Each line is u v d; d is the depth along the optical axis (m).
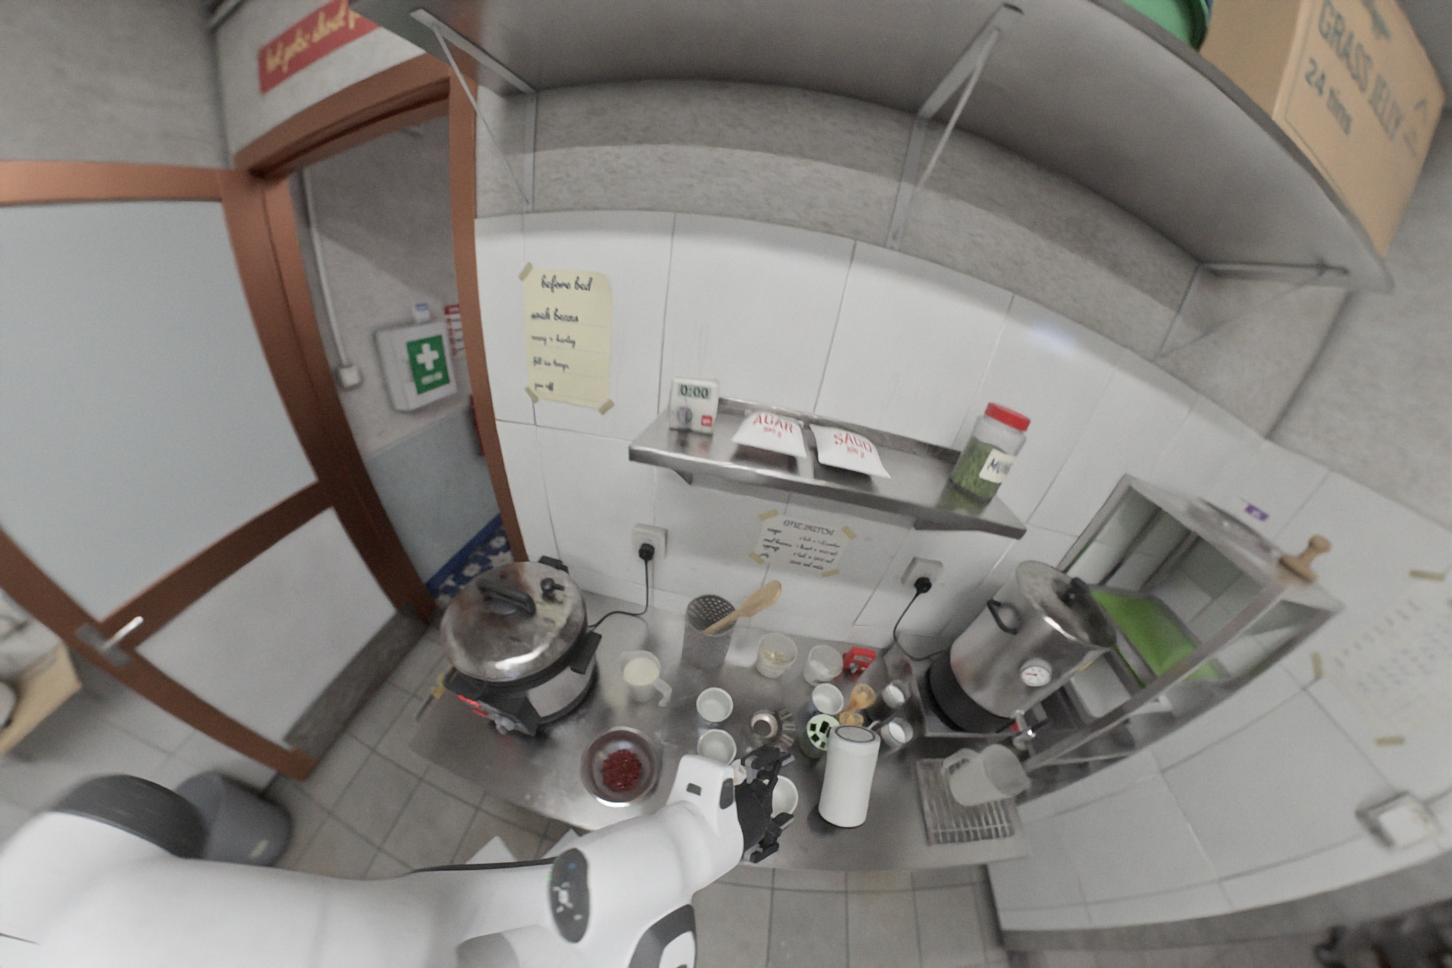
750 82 0.332
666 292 0.530
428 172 0.986
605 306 0.550
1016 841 0.475
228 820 0.377
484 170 0.426
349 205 0.745
